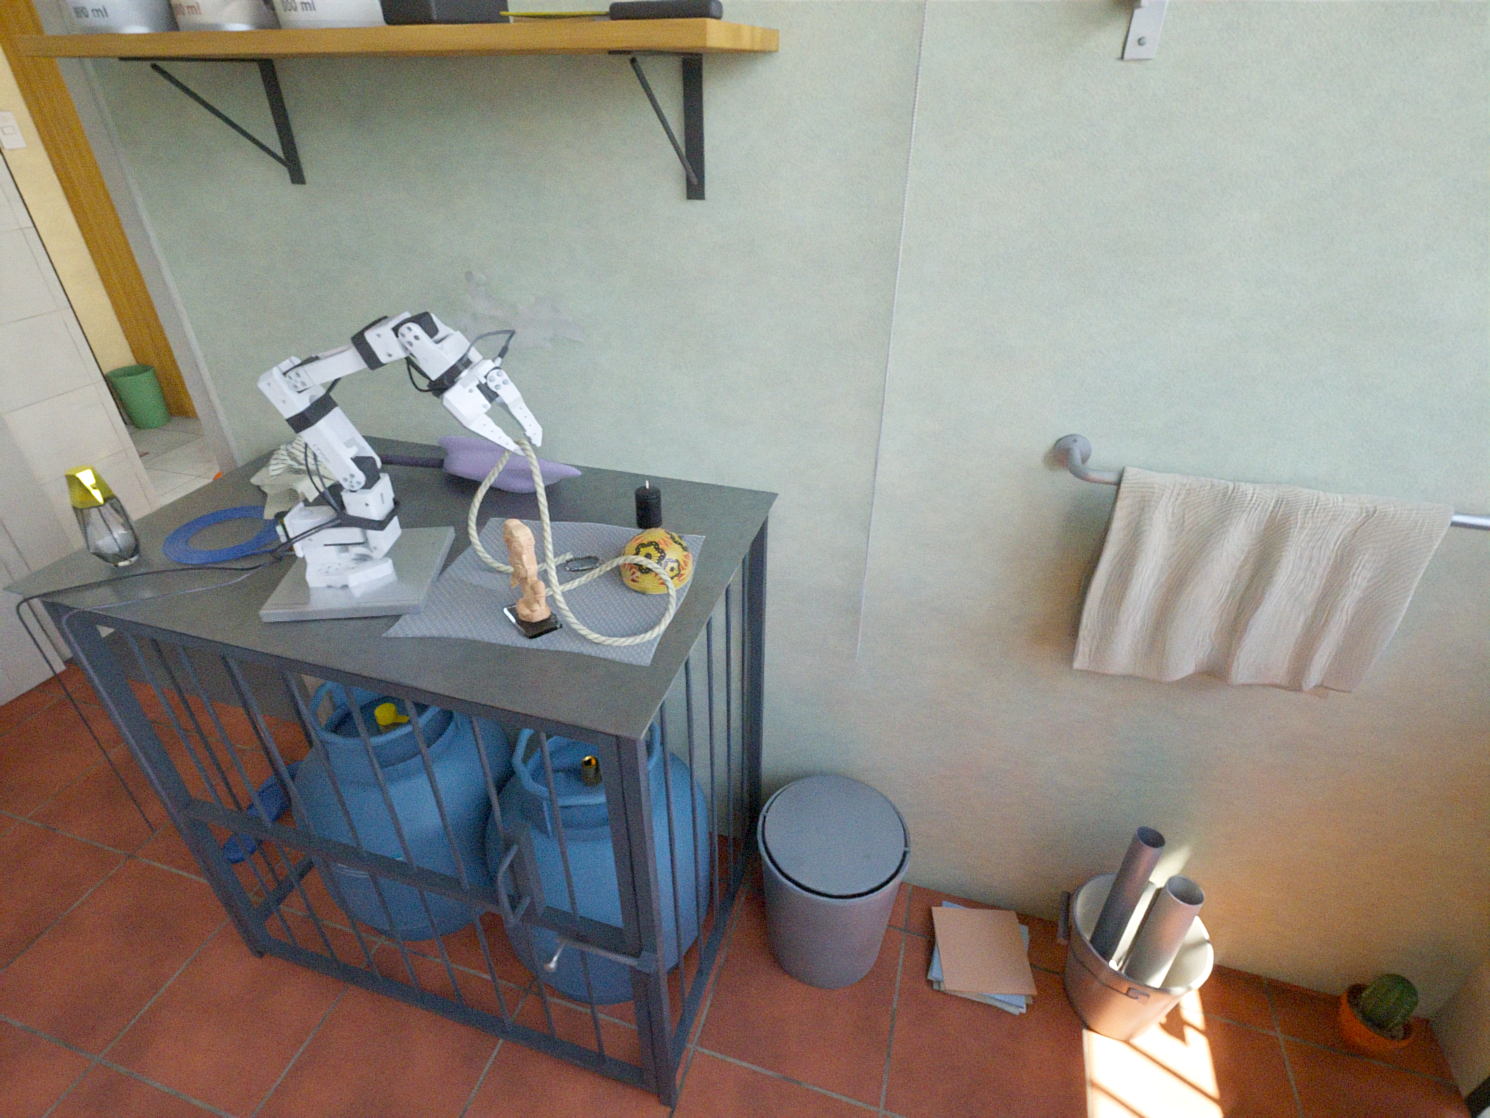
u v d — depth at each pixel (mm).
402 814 1212
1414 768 1043
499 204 1023
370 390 1253
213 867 1213
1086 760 1202
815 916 1179
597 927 971
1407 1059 1212
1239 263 809
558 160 969
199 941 1388
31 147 2946
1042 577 1064
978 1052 1224
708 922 1414
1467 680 961
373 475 863
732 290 988
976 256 882
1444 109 702
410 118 999
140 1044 1242
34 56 845
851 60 821
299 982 1325
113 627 929
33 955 1368
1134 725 1142
